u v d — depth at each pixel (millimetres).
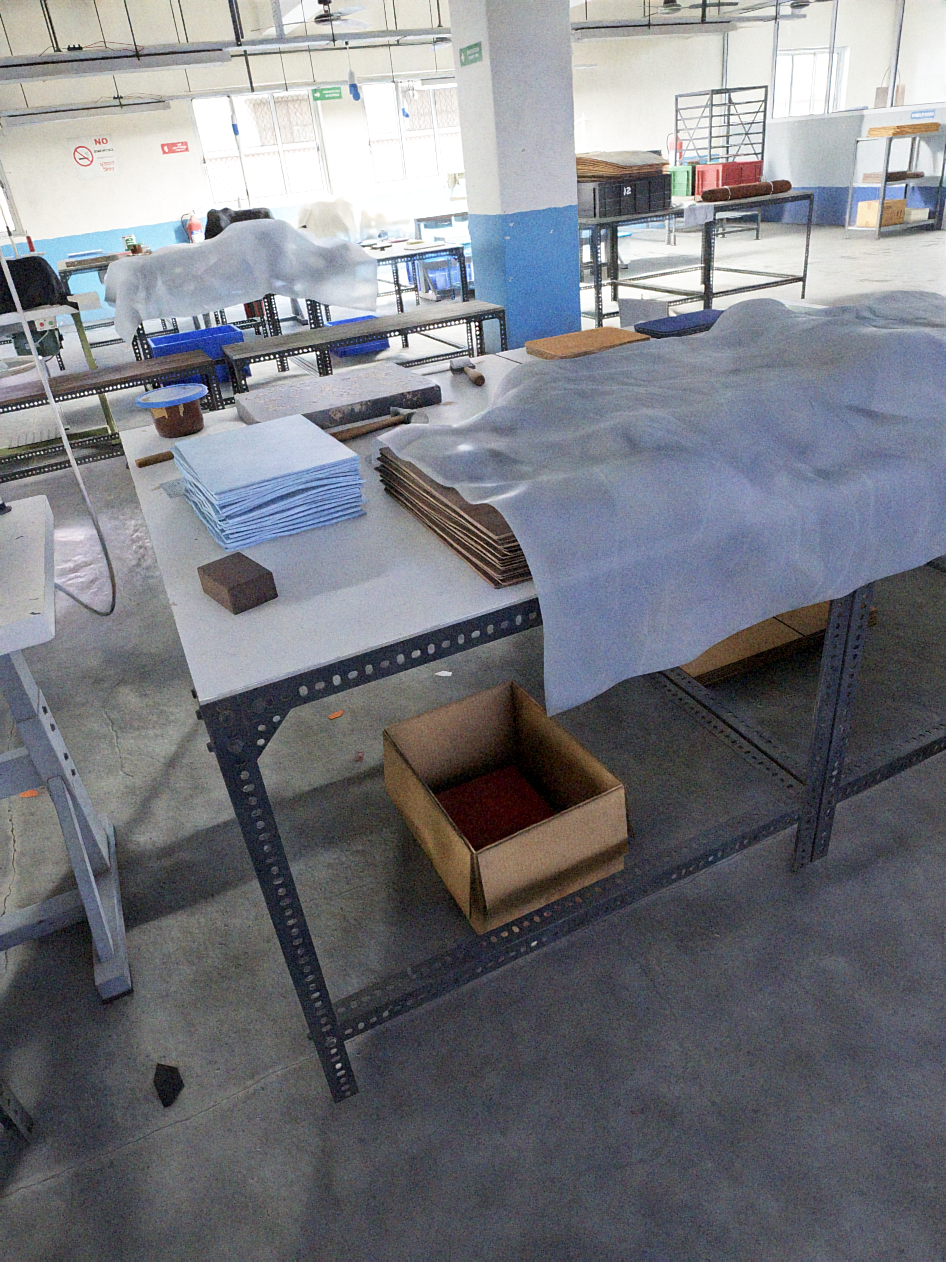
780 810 1428
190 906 1588
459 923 1493
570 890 1476
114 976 1399
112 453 3994
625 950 1408
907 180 8580
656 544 1003
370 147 9779
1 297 4112
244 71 8803
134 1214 1110
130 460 1612
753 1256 1000
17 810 1888
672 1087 1195
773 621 2192
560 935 1287
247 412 1699
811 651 2136
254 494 1145
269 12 8199
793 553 1099
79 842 1466
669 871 1341
